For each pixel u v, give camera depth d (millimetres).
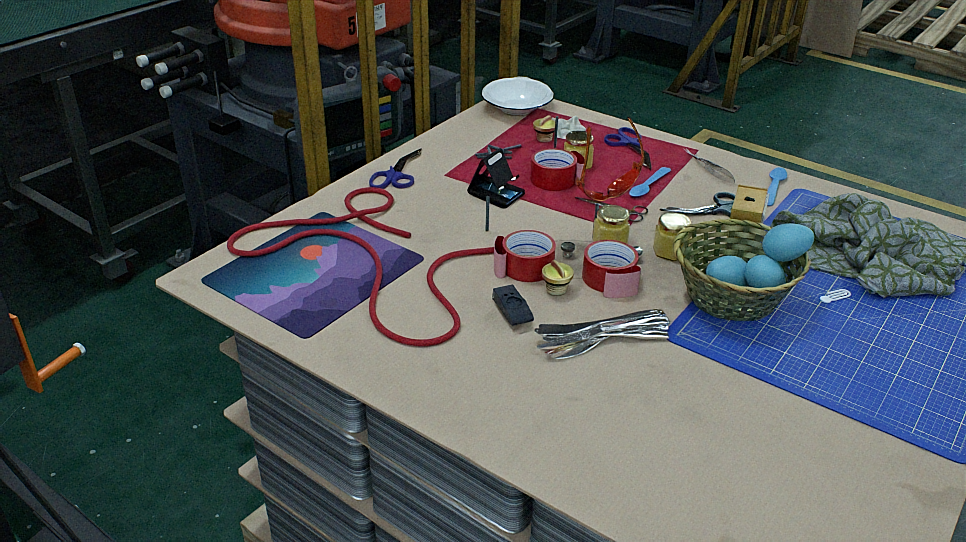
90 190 2564
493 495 1235
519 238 1531
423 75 2163
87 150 2511
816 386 1278
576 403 1246
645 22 4190
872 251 1517
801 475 1141
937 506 1103
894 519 1085
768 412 1237
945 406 1248
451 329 1362
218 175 2696
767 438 1195
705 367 1314
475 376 1290
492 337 1365
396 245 1569
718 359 1325
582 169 1741
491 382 1279
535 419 1218
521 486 1119
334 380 1278
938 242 1589
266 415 1576
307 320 1387
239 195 2806
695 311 1422
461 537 1341
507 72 2451
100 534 1806
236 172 2840
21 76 2249
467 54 2279
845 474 1144
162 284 1466
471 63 2300
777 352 1340
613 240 1508
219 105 2354
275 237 1585
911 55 4355
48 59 2290
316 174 1984
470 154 1869
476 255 1552
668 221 1527
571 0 4610
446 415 1222
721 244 1494
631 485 1123
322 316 1397
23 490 1898
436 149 1886
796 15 4292
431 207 1686
